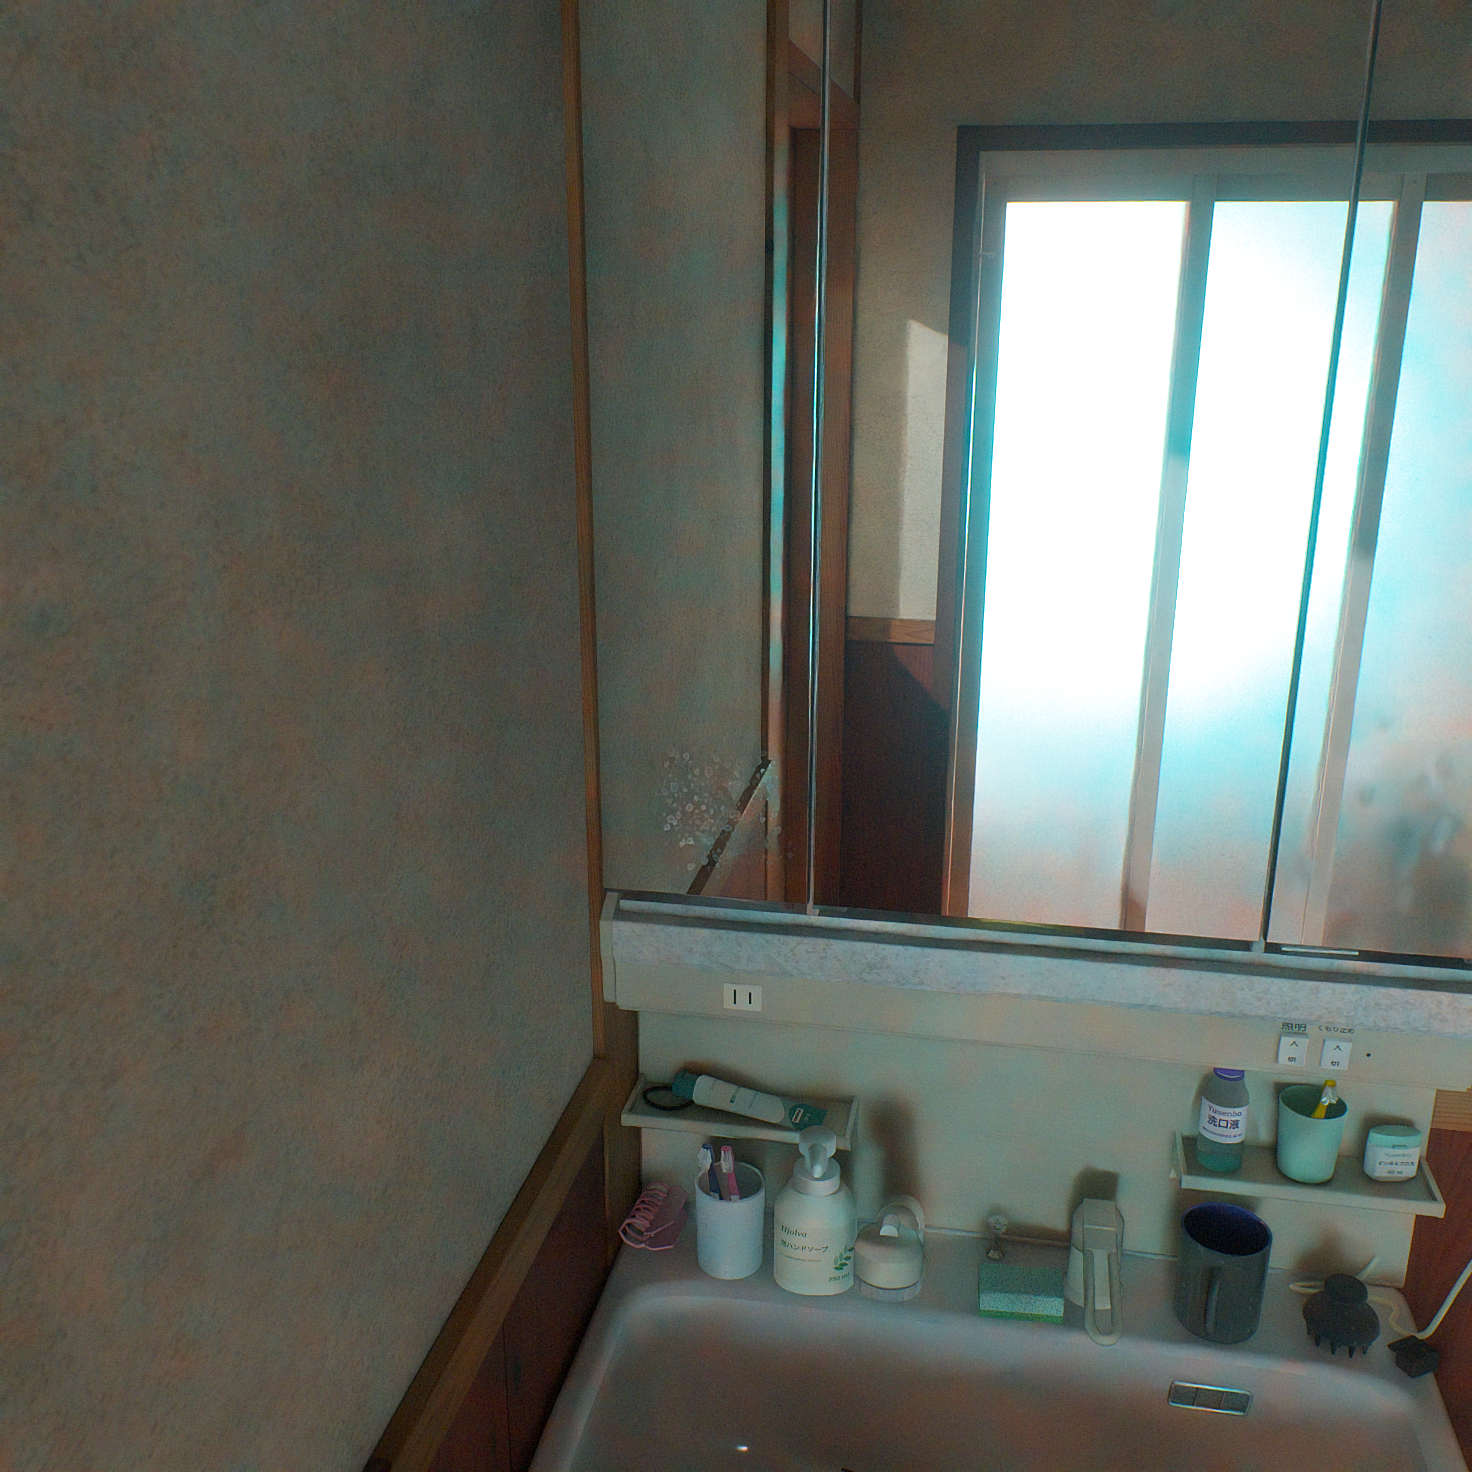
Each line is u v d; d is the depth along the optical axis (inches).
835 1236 52.83
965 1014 49.52
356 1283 34.14
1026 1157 55.63
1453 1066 46.78
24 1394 22.34
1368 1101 52.32
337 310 30.27
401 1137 36.25
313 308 29.25
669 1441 54.04
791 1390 54.40
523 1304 45.92
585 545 47.69
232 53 25.78
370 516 32.39
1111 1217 52.61
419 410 34.66
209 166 25.29
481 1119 41.96
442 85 34.83
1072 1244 53.32
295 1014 30.32
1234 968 47.64
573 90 43.53
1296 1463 51.01
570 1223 50.68
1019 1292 52.22
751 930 50.27
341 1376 33.63
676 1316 54.25
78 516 22.35
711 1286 54.21
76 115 21.73
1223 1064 48.29
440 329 35.60
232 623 26.94
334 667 31.11
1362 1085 52.19
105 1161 24.05
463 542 37.92
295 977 30.22
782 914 50.58
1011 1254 55.95
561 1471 45.87
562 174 43.97
